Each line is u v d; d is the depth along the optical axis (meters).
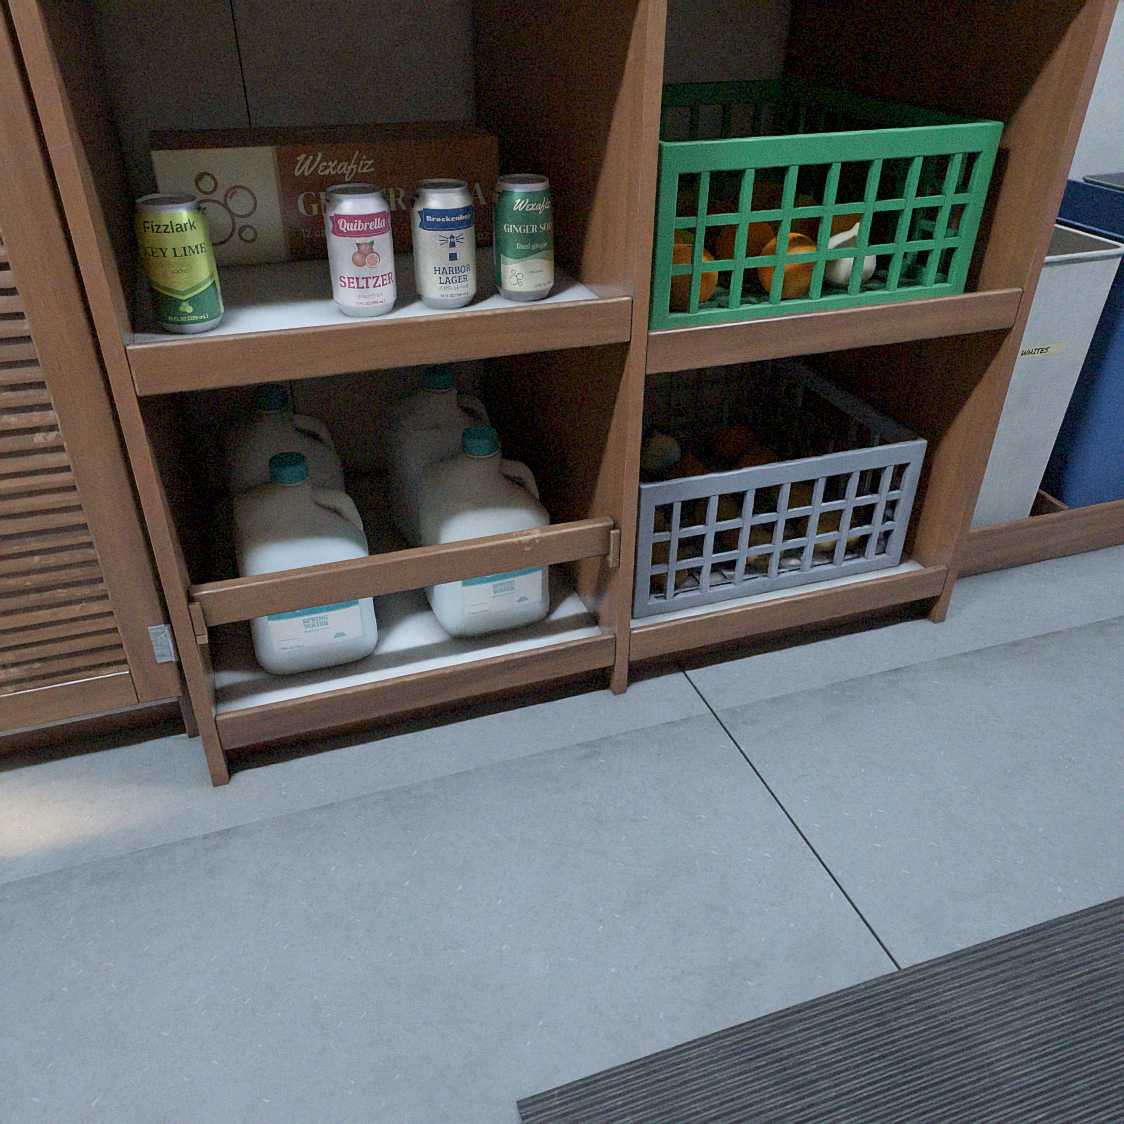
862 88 1.365
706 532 1.261
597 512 1.207
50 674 1.081
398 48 1.343
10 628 1.040
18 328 0.890
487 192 1.221
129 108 1.276
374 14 1.313
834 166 1.057
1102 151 1.818
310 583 1.048
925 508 1.386
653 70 0.882
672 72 1.482
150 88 1.272
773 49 1.516
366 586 1.073
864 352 1.458
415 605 1.320
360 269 0.980
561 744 1.192
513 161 1.286
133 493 1.003
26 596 1.023
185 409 1.495
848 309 1.086
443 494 1.171
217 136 1.154
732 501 1.473
